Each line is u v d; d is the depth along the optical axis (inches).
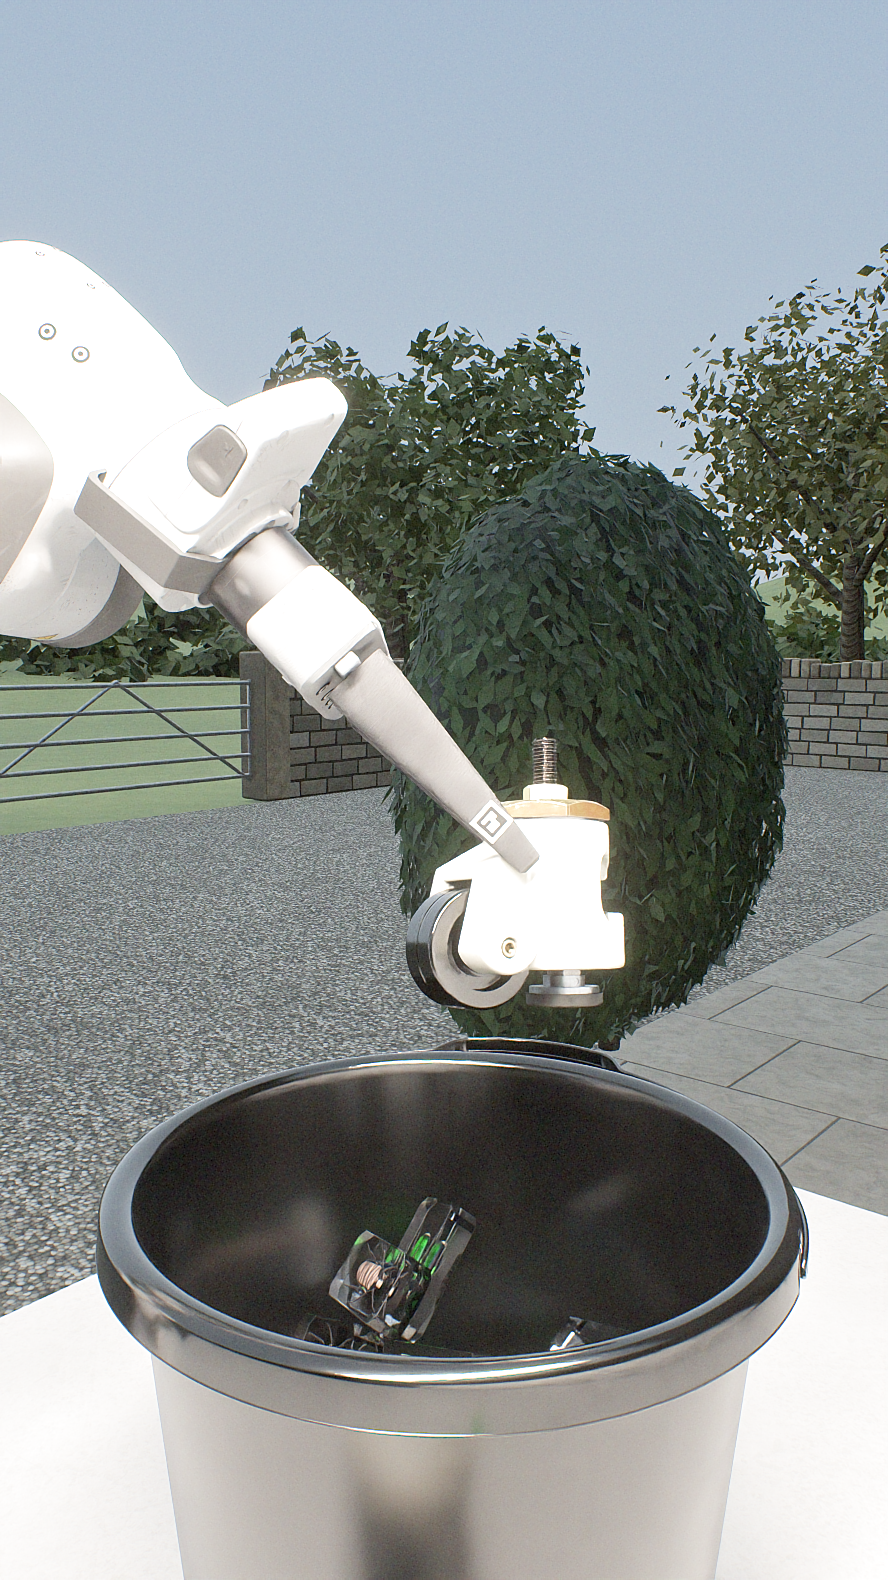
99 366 19.82
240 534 20.14
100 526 20.02
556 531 132.64
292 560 20.57
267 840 346.30
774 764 167.74
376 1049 163.03
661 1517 17.16
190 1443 17.82
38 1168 124.97
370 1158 26.35
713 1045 164.40
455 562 133.52
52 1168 124.98
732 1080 150.93
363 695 19.00
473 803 19.33
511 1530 16.04
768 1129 135.37
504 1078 26.48
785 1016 177.90
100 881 282.96
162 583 20.19
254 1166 24.67
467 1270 26.66
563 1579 16.46
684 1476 17.35
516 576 129.04
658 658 137.66
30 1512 27.51
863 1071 154.38
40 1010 180.38
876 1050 162.67
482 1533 16.00
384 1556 16.17
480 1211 26.62
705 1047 163.56
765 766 163.04
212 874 292.44
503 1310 26.52
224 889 273.81
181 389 20.46
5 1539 26.67
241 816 397.51
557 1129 26.05
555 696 126.72
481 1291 26.63
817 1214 42.33
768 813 170.79
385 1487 15.90
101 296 20.46
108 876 289.36
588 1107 25.66
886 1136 133.44
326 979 198.13
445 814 129.91
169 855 319.89
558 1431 15.84
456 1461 15.71
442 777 19.24
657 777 137.33
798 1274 18.22
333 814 403.25
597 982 139.62
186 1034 169.21
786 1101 143.91
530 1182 26.31
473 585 129.22
